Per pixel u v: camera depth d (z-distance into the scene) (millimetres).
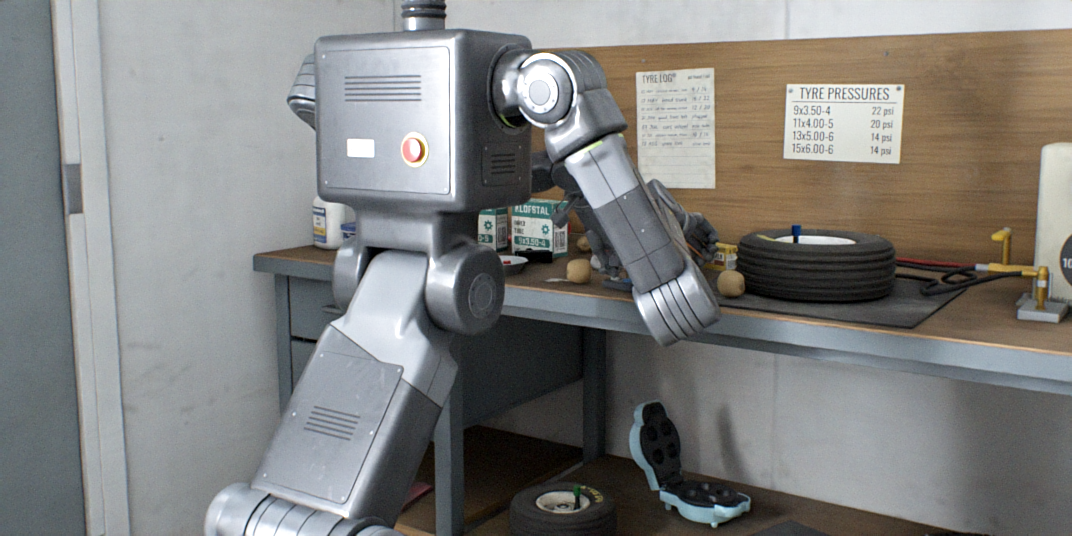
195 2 2217
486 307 1432
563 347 2550
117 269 2109
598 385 2622
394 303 1414
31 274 1960
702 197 2466
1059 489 2110
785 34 2325
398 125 1385
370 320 1423
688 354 2564
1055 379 1411
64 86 1970
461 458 2156
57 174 1989
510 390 2369
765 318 1647
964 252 2140
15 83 1906
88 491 2081
